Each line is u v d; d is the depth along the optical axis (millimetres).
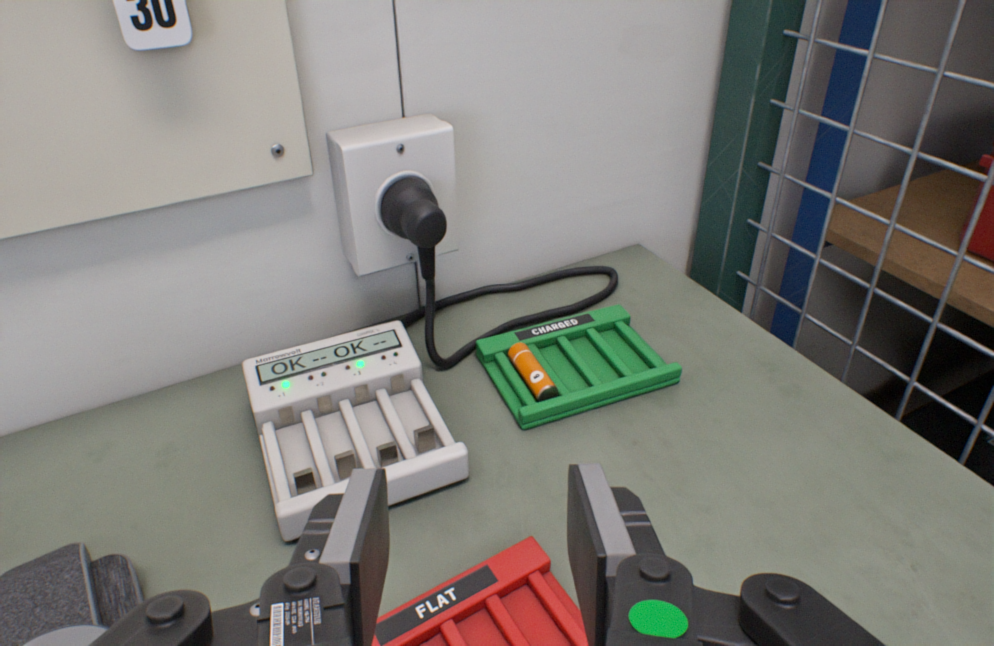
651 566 110
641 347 475
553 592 322
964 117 790
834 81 592
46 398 435
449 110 477
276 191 444
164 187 398
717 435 421
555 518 371
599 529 125
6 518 375
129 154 382
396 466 369
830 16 612
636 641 88
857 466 400
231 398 453
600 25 503
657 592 106
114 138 374
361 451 387
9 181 360
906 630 317
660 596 105
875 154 740
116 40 354
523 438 421
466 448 382
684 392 454
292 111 413
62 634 278
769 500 380
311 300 493
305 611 102
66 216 381
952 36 418
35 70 344
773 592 104
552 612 315
